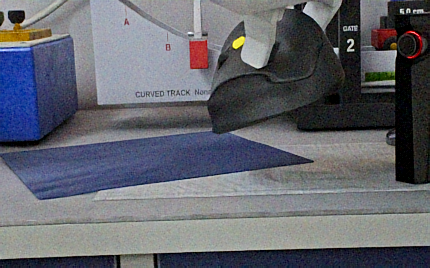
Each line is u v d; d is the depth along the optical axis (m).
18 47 0.741
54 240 0.505
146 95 0.811
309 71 0.508
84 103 1.022
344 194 0.535
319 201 0.520
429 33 0.537
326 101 0.865
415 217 0.498
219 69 0.565
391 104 0.771
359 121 0.775
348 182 0.564
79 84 1.018
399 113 0.553
